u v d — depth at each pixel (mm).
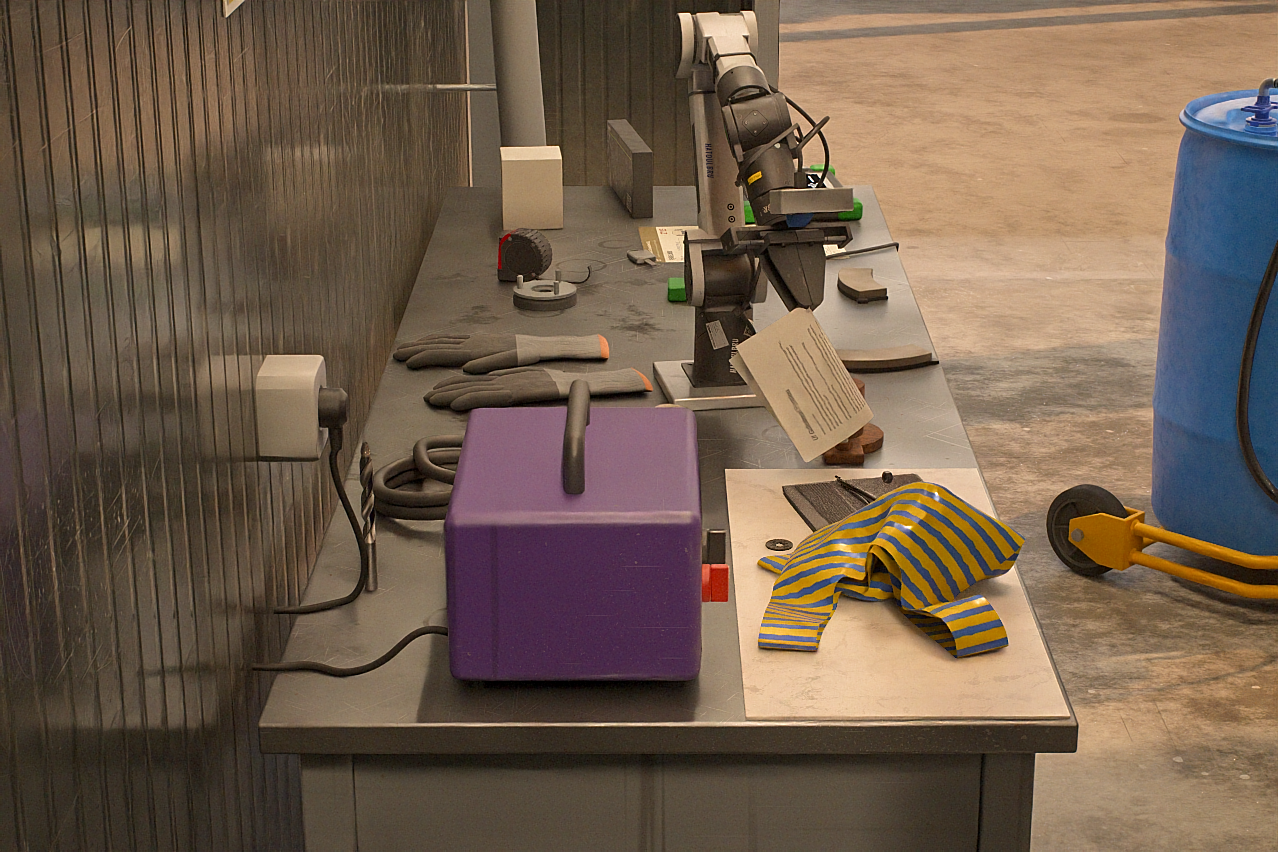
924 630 2170
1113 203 7543
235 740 2018
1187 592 4550
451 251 3492
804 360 2516
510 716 2016
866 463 2610
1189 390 4419
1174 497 4521
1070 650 4300
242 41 2061
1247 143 4204
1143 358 5977
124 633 1597
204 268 1884
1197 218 4334
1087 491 4573
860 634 2166
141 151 1654
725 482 2556
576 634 2029
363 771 2062
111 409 1561
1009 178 7885
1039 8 11261
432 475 2498
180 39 1791
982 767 2053
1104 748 3928
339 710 2029
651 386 2836
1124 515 4555
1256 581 4600
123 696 1594
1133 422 5506
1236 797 3763
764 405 2571
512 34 3705
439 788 2067
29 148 1358
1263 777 3827
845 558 2234
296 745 2012
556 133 6496
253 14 2118
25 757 1346
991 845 2071
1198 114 4417
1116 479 5145
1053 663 2112
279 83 2264
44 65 1392
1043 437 5410
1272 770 3850
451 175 4179
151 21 1688
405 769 2061
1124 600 4515
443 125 4023
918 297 6522
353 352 2814
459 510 2007
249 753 2087
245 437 2071
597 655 2036
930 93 9287
